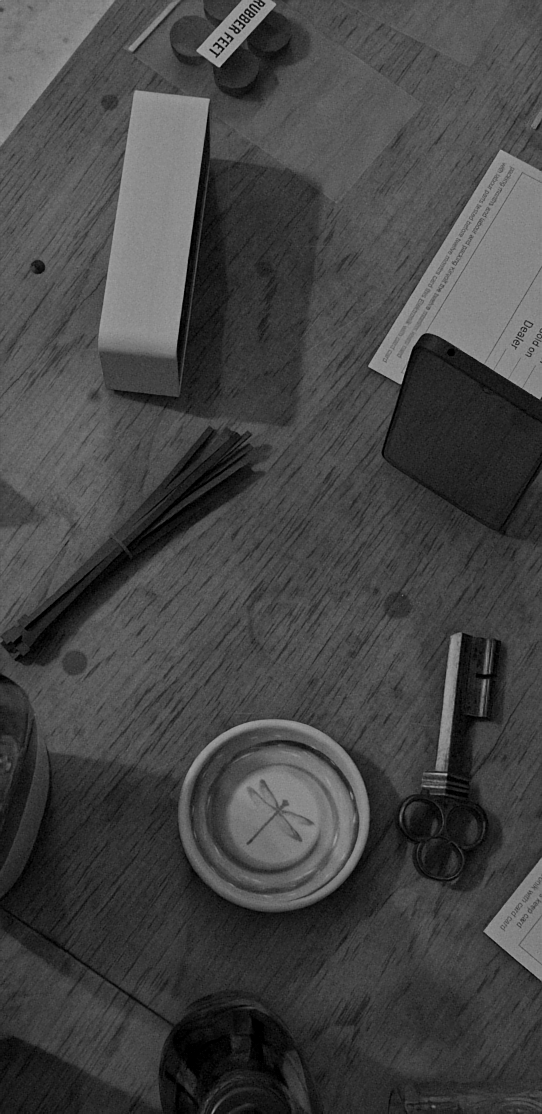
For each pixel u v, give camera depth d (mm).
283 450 886
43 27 1921
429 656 858
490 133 939
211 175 928
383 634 860
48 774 787
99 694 848
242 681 852
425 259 918
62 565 865
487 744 846
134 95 862
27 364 895
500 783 841
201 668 853
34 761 716
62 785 835
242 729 821
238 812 825
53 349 897
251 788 829
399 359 899
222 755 825
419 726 848
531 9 961
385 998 812
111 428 886
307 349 901
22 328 900
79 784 835
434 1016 810
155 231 841
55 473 879
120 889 822
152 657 854
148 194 846
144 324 827
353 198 926
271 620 861
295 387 895
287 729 823
